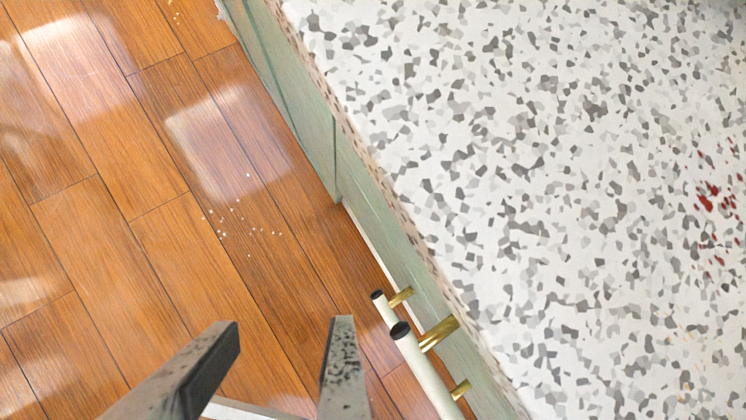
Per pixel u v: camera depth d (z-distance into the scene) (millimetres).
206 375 88
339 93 118
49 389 798
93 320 832
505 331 114
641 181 131
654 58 141
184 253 886
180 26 970
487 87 126
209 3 994
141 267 866
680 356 123
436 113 122
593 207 126
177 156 918
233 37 990
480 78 126
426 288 259
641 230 128
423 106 121
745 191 138
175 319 861
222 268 896
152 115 923
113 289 849
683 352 123
